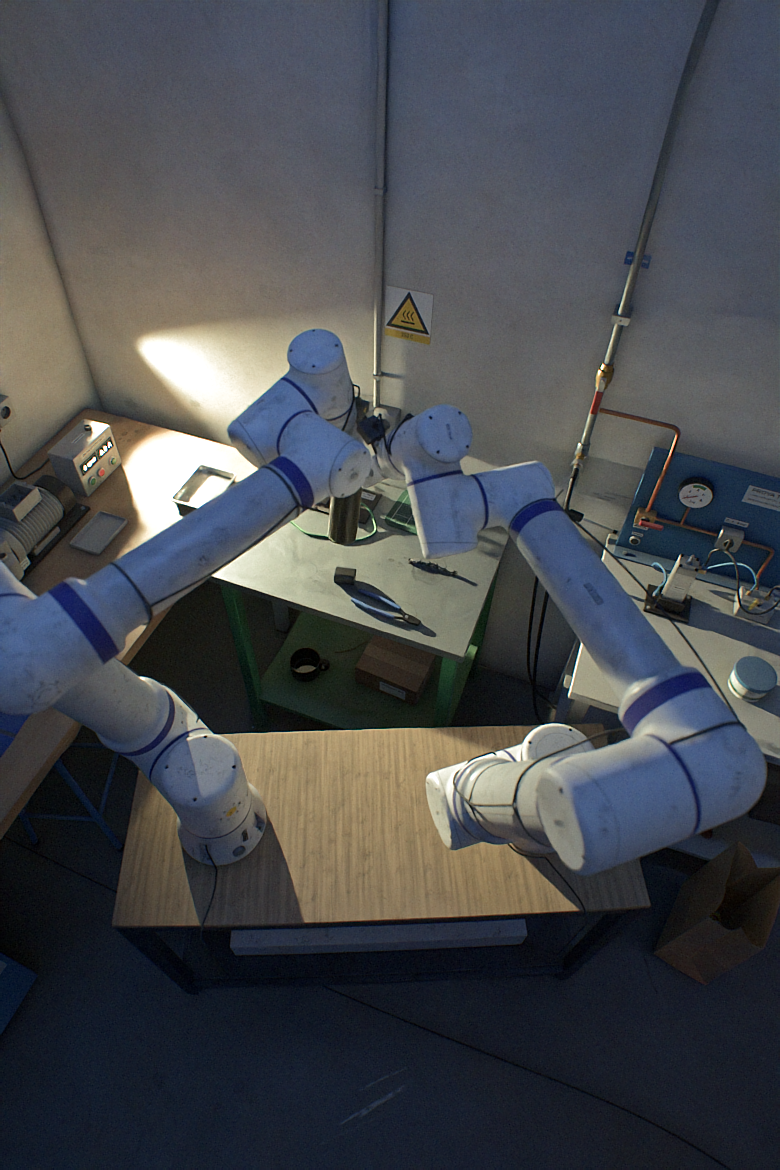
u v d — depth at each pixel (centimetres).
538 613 248.8
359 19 137.4
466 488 118.9
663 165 132.5
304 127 157.6
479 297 172.8
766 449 173.2
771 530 182.5
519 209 154.3
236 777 137.5
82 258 208.5
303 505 111.3
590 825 78.5
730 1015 203.1
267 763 169.4
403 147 153.3
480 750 172.7
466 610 189.1
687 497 181.9
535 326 172.9
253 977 196.2
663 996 206.7
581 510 208.7
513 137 143.7
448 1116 186.3
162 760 141.3
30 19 162.8
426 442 112.9
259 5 142.1
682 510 188.6
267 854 155.2
